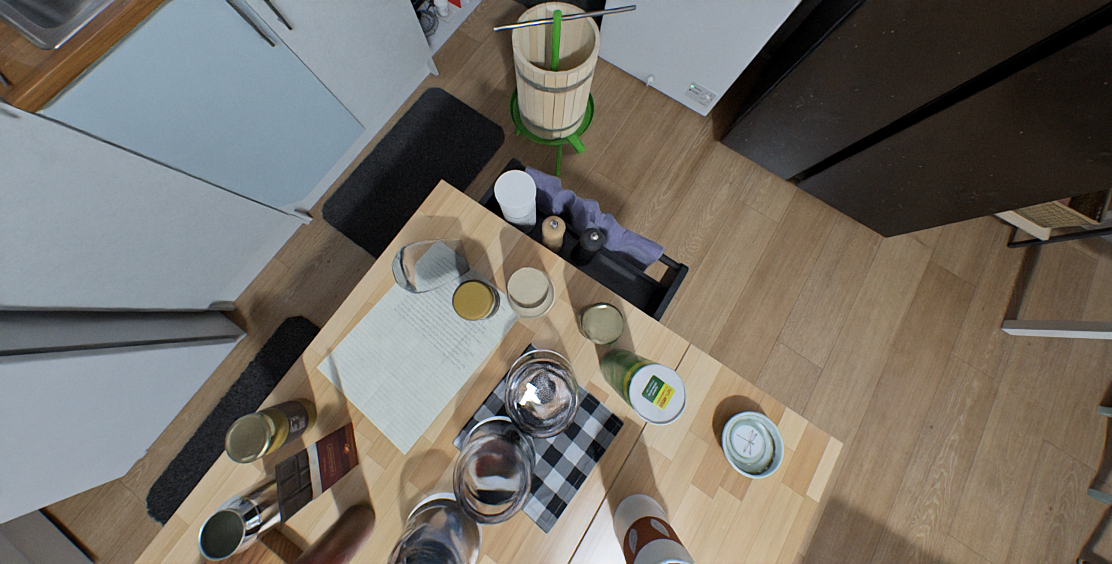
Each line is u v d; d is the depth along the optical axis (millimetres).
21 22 677
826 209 1563
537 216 689
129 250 962
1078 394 1395
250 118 1039
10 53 664
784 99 1207
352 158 1582
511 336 547
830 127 1196
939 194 1171
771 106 1259
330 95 1228
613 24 1504
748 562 480
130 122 812
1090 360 1426
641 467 507
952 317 1459
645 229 1532
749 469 494
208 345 1192
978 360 1421
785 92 1183
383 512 491
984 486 1316
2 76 652
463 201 598
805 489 501
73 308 927
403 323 550
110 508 1269
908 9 828
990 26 774
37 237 787
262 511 409
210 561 450
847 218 1554
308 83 1132
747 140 1460
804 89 1137
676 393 366
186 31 805
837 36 958
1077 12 689
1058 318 1463
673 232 1531
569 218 731
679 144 1629
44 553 1163
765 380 1394
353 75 1263
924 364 1415
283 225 1435
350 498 494
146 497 1278
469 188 1567
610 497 498
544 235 548
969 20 785
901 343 1433
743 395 530
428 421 518
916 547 1268
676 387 367
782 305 1463
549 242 576
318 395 525
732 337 1431
